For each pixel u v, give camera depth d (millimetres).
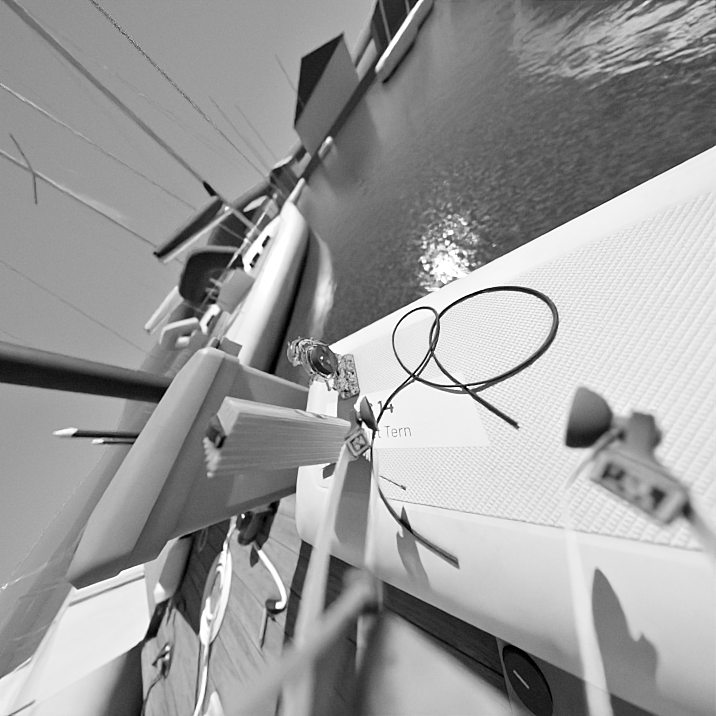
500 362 206
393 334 335
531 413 172
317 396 422
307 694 53
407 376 281
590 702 284
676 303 142
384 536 216
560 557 131
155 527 290
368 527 231
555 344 181
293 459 165
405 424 250
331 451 205
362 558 246
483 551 158
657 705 110
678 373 129
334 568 778
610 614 113
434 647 504
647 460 60
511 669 333
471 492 176
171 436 337
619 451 65
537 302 206
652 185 187
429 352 266
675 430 121
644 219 176
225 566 1262
